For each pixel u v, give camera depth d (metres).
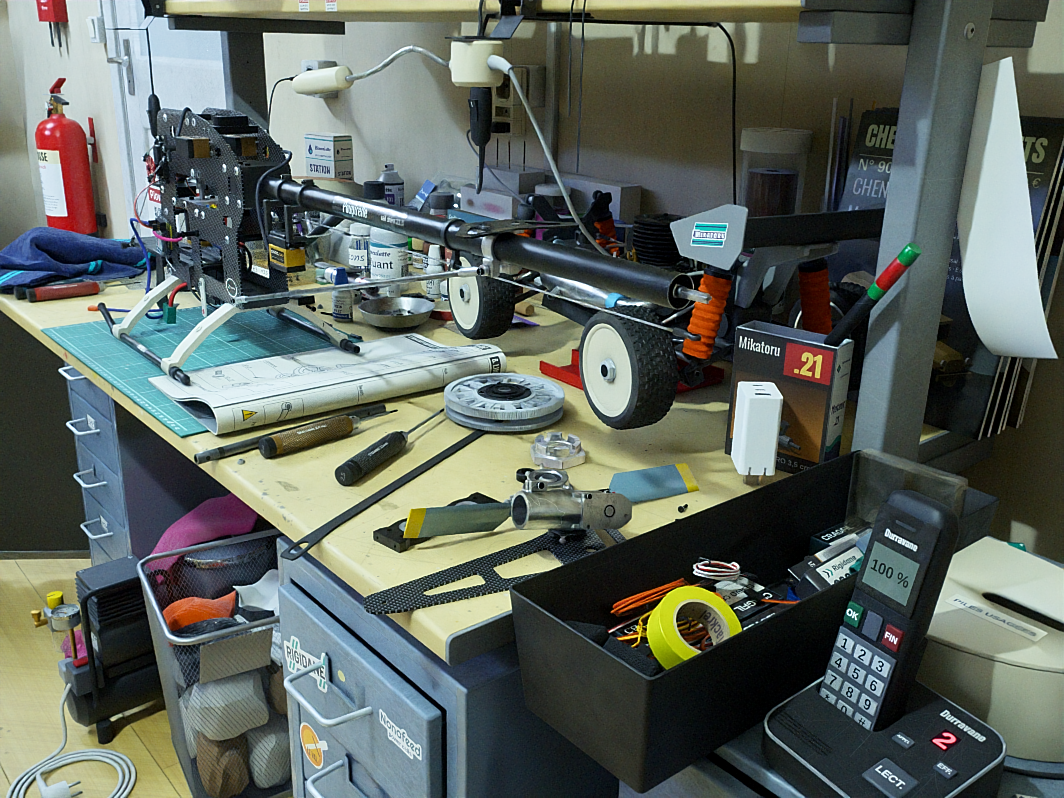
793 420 0.880
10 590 2.109
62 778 1.584
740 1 0.727
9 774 1.591
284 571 0.878
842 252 1.089
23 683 1.811
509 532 0.776
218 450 0.894
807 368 0.859
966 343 0.988
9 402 1.991
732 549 0.774
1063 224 0.964
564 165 1.554
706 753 0.618
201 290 1.176
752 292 0.920
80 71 3.204
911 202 0.792
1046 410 1.058
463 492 0.843
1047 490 1.074
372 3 1.089
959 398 0.994
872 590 0.600
